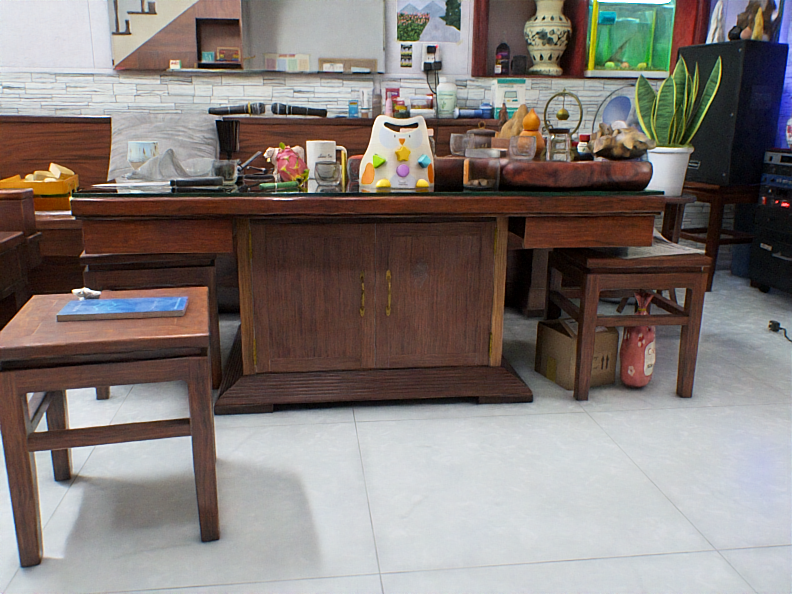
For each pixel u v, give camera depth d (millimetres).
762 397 1926
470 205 1700
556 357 1996
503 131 2019
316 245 1772
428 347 1880
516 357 2224
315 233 1764
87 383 1128
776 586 1149
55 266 2562
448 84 2979
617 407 1850
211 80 3015
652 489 1445
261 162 2911
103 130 2804
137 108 3007
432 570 1181
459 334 1881
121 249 1641
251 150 2893
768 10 2901
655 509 1371
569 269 1926
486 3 3071
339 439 1653
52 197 2729
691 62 3056
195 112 3040
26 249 2132
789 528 1312
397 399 1888
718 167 3012
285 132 2892
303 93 3075
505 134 2011
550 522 1324
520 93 2968
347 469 1514
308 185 1936
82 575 1160
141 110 3011
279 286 1788
